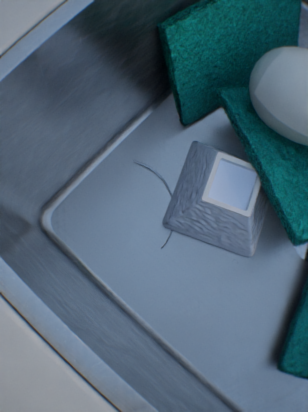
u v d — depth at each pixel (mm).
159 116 420
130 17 274
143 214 401
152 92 402
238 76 399
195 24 319
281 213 336
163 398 217
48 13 228
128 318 363
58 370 190
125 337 282
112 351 222
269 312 385
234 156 368
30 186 343
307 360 356
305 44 440
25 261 237
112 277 390
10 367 189
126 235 397
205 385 366
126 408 188
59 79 265
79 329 208
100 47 274
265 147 352
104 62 293
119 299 385
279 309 385
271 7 349
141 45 316
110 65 303
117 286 388
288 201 339
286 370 354
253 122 360
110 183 407
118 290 388
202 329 382
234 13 332
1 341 192
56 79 262
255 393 370
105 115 359
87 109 326
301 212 340
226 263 393
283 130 333
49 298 213
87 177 408
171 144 415
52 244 373
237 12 332
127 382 193
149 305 385
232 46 362
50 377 189
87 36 253
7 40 222
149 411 187
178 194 391
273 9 352
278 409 367
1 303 196
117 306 372
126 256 394
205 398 310
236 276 391
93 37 259
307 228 336
